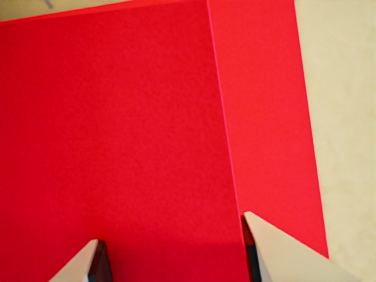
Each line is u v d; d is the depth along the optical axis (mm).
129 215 221
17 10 253
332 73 248
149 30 201
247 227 216
